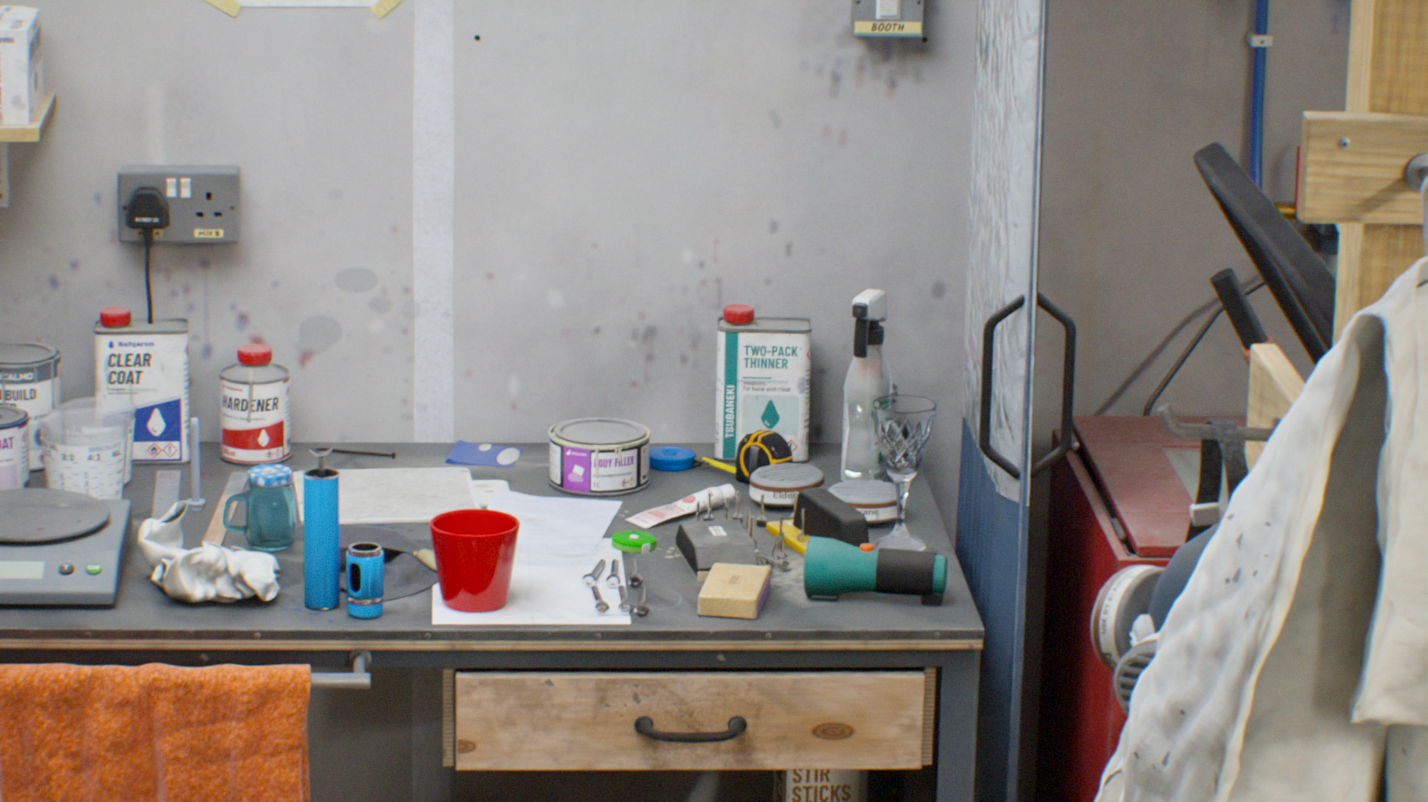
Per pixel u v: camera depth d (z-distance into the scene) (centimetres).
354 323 492.1
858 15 481.4
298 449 492.3
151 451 484.2
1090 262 495.7
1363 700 255.8
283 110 484.5
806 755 436.4
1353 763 263.9
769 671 459.4
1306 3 488.5
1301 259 345.6
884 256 493.9
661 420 497.8
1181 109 491.2
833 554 439.4
